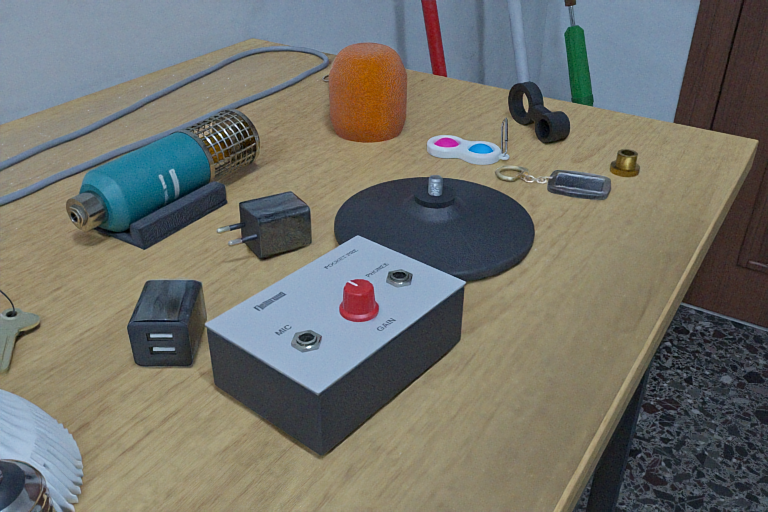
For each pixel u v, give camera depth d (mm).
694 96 1667
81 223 475
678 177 588
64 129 665
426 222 483
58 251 487
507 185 574
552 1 1759
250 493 320
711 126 1699
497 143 644
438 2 1320
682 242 502
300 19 1012
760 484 1424
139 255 484
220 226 517
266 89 758
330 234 509
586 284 458
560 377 385
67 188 565
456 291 379
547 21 1786
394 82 621
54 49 715
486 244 471
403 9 1228
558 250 493
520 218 505
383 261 401
